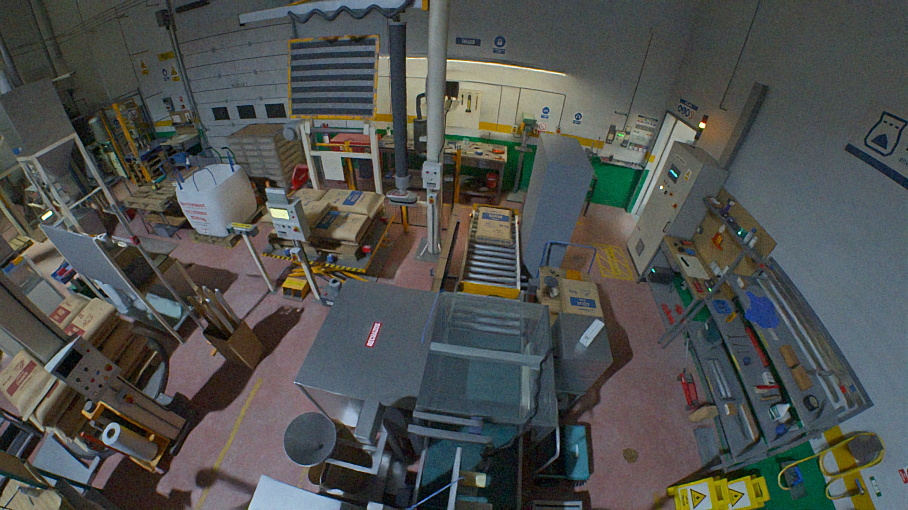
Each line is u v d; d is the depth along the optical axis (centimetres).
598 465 227.4
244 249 396.9
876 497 79.9
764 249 227.7
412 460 224.8
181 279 338.1
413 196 370.3
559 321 212.8
